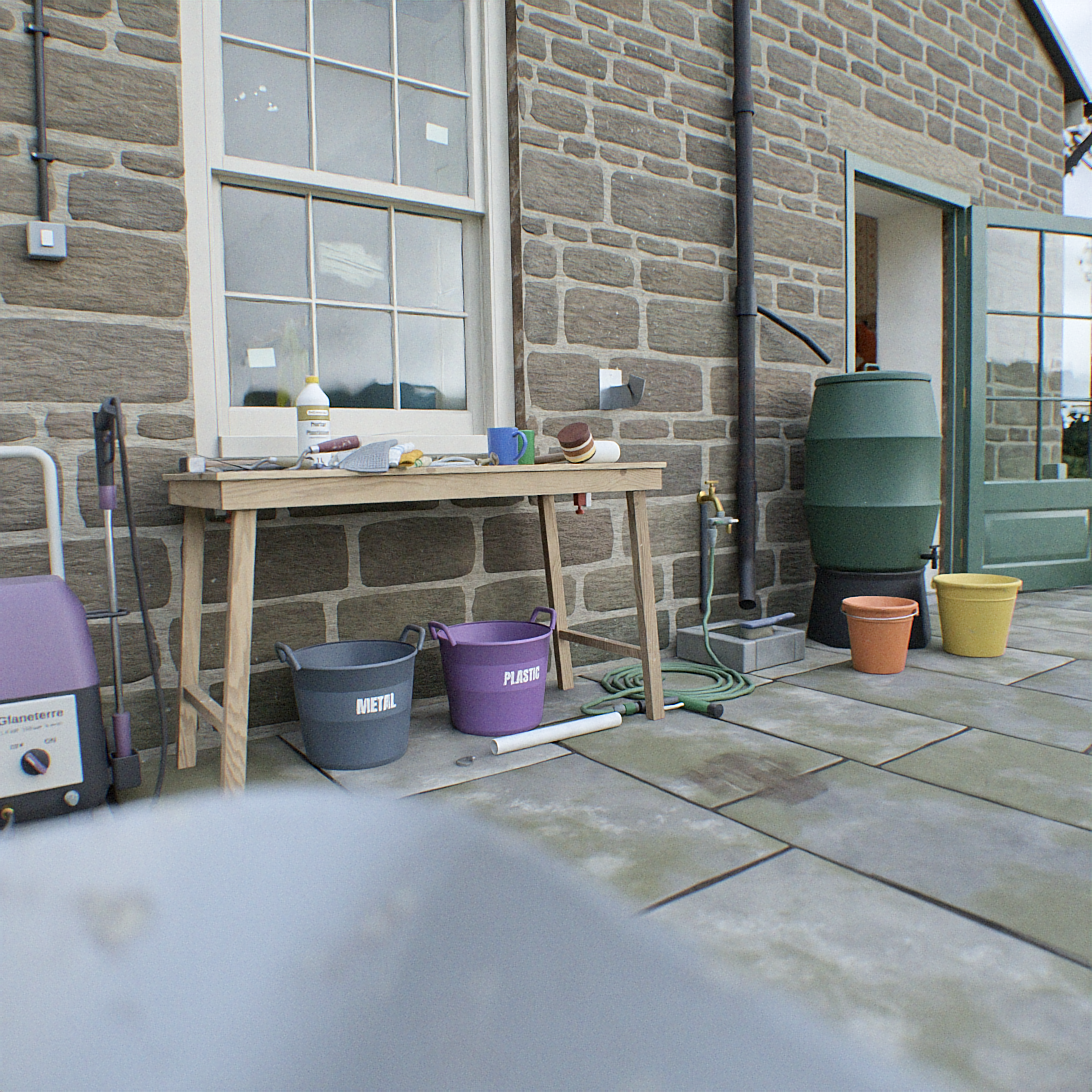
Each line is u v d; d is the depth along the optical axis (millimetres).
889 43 3803
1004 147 4465
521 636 2556
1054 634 3431
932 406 3209
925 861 1520
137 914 381
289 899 390
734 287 3299
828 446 3244
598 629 3013
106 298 2032
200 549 2090
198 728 2234
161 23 2051
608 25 2863
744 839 1642
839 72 3603
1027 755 2043
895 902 1383
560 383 2845
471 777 2018
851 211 3689
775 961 1228
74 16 1940
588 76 2829
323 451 1926
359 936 369
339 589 2441
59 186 1955
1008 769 1957
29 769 1659
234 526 1711
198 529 2084
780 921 1339
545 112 2734
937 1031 1055
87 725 1737
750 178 3193
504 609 2774
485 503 2706
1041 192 4734
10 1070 337
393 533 2525
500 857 360
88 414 2028
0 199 1883
